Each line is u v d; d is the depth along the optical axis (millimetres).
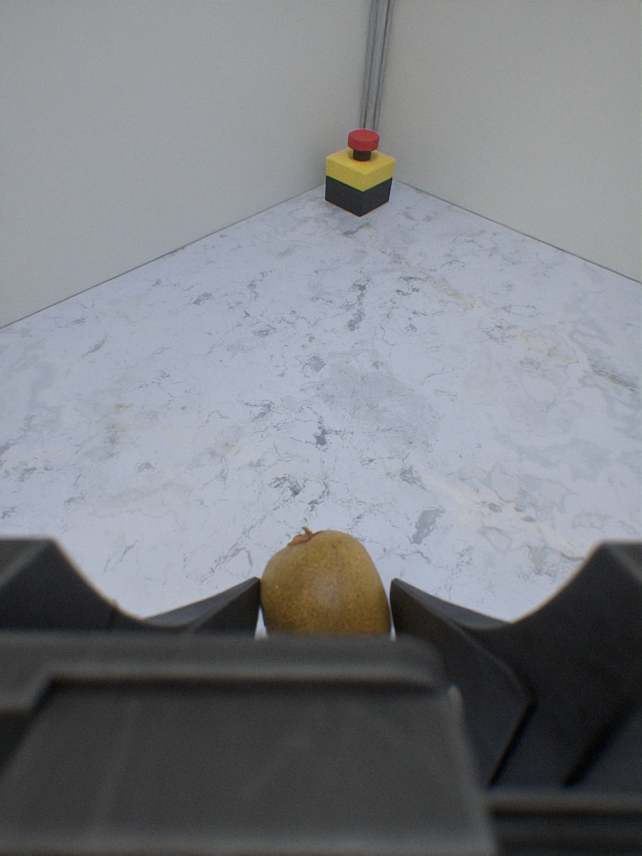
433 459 288
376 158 480
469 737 70
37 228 325
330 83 459
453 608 91
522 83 403
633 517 268
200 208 427
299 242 457
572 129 398
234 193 449
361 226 485
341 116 502
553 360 357
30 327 351
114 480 267
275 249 446
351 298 398
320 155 514
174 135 362
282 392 320
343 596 121
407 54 459
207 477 271
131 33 296
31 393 307
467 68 428
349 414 310
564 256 465
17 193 301
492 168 471
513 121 428
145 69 316
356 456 287
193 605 92
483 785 65
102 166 333
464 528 258
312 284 409
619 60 348
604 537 259
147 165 360
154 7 298
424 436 300
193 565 236
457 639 75
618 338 380
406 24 442
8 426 288
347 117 510
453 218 508
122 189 356
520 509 268
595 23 344
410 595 110
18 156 289
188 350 343
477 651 66
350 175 468
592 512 269
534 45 380
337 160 471
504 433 306
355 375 335
